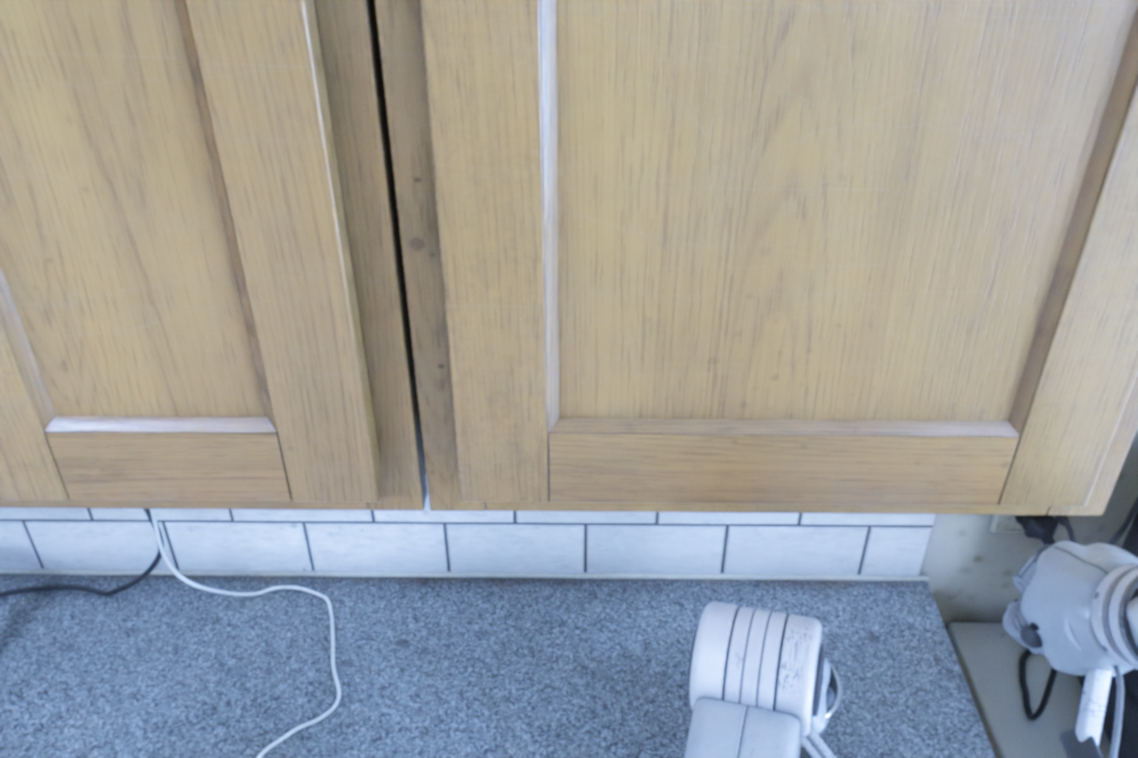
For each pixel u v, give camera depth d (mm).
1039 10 474
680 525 1088
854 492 636
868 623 1074
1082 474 625
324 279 552
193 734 960
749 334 578
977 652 1135
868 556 1109
